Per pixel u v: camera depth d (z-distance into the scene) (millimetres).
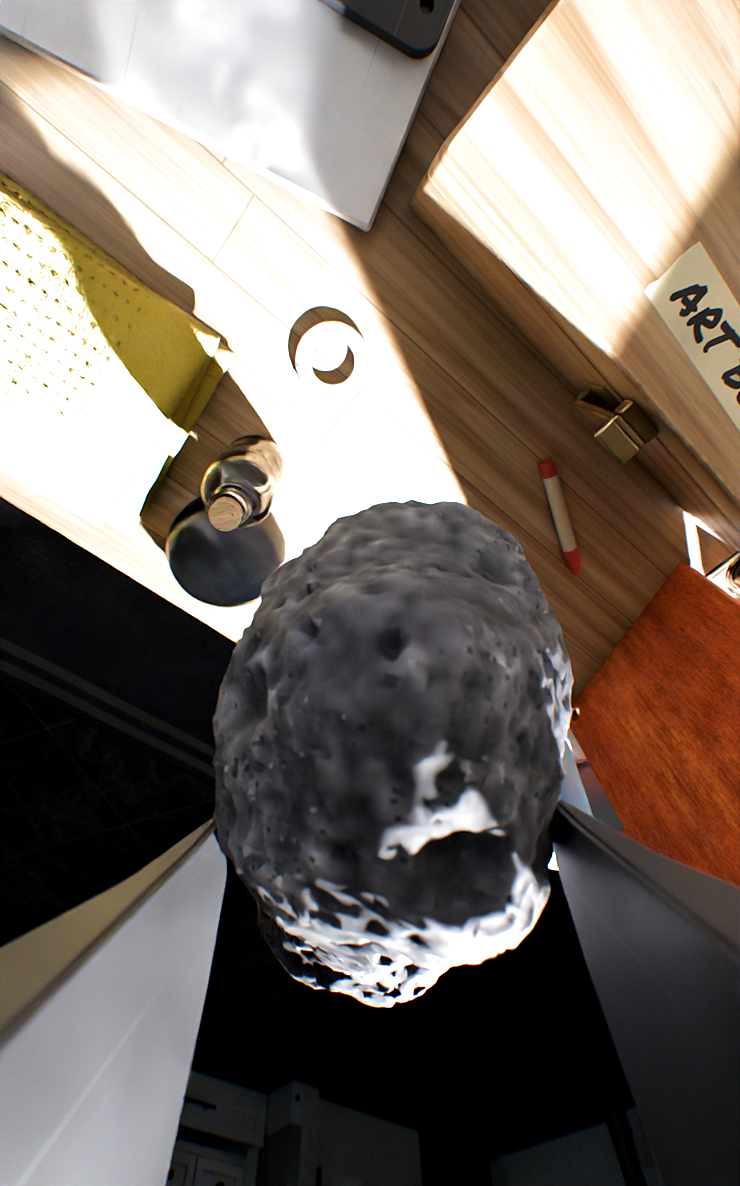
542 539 377
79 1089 60
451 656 75
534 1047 2349
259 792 88
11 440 318
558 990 2138
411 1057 2372
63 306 287
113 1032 67
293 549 377
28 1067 53
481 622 83
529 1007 2194
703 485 273
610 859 81
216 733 104
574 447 348
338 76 249
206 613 400
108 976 67
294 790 82
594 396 284
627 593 398
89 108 267
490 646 80
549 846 99
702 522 350
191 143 273
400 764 73
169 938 83
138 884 81
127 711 1449
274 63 247
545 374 327
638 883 74
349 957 149
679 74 184
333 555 112
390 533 119
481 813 79
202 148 274
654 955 71
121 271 288
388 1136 2560
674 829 317
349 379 323
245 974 2050
